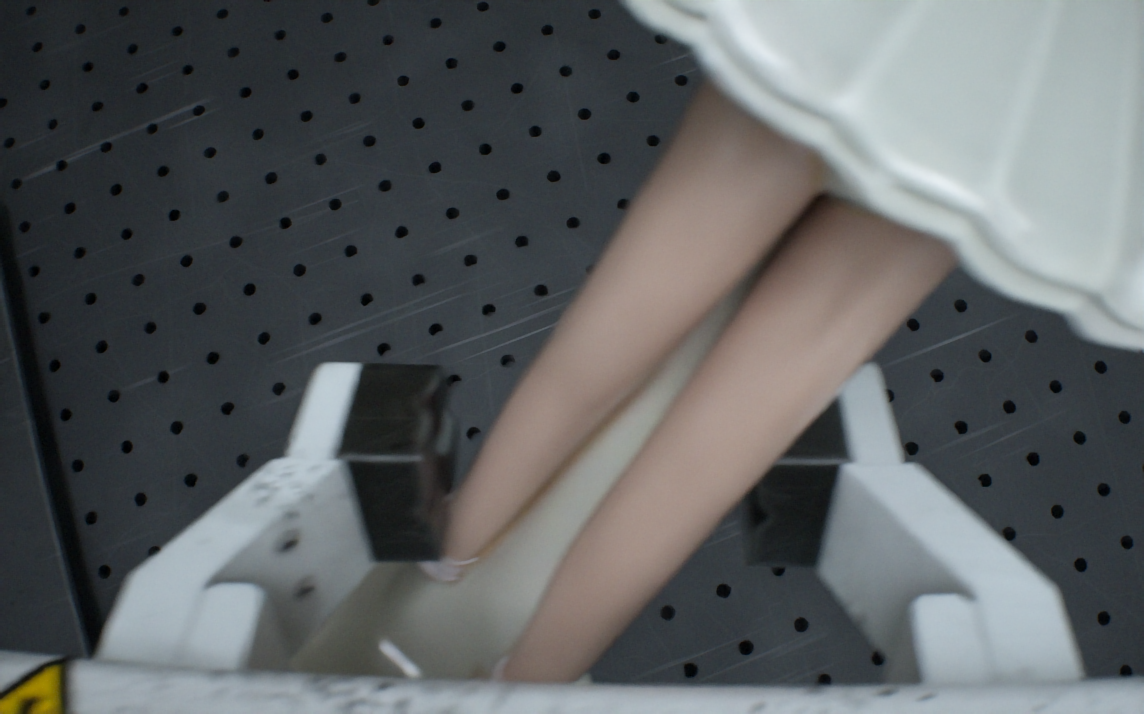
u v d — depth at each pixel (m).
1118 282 0.052
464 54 0.478
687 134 0.079
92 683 0.074
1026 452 0.419
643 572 0.099
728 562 0.412
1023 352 0.431
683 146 0.079
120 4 0.494
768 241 0.081
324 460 0.103
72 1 0.496
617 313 0.090
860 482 0.097
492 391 0.434
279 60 0.481
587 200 0.456
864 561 0.101
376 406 0.109
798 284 0.083
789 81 0.050
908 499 0.094
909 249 0.077
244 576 0.095
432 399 0.111
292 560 0.101
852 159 0.051
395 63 0.478
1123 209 0.051
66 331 0.448
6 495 0.402
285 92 0.476
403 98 0.473
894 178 0.050
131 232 0.466
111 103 0.479
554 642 0.106
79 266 0.457
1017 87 0.050
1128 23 0.054
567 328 0.098
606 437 0.108
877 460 0.099
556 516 0.114
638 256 0.086
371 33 0.483
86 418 0.437
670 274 0.084
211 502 0.426
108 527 0.424
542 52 0.477
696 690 0.073
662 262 0.084
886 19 0.050
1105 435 0.420
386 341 0.442
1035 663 0.079
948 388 0.428
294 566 0.102
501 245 0.452
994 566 0.087
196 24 0.489
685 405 0.093
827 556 0.108
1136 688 0.069
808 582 0.409
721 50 0.052
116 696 0.073
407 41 0.481
